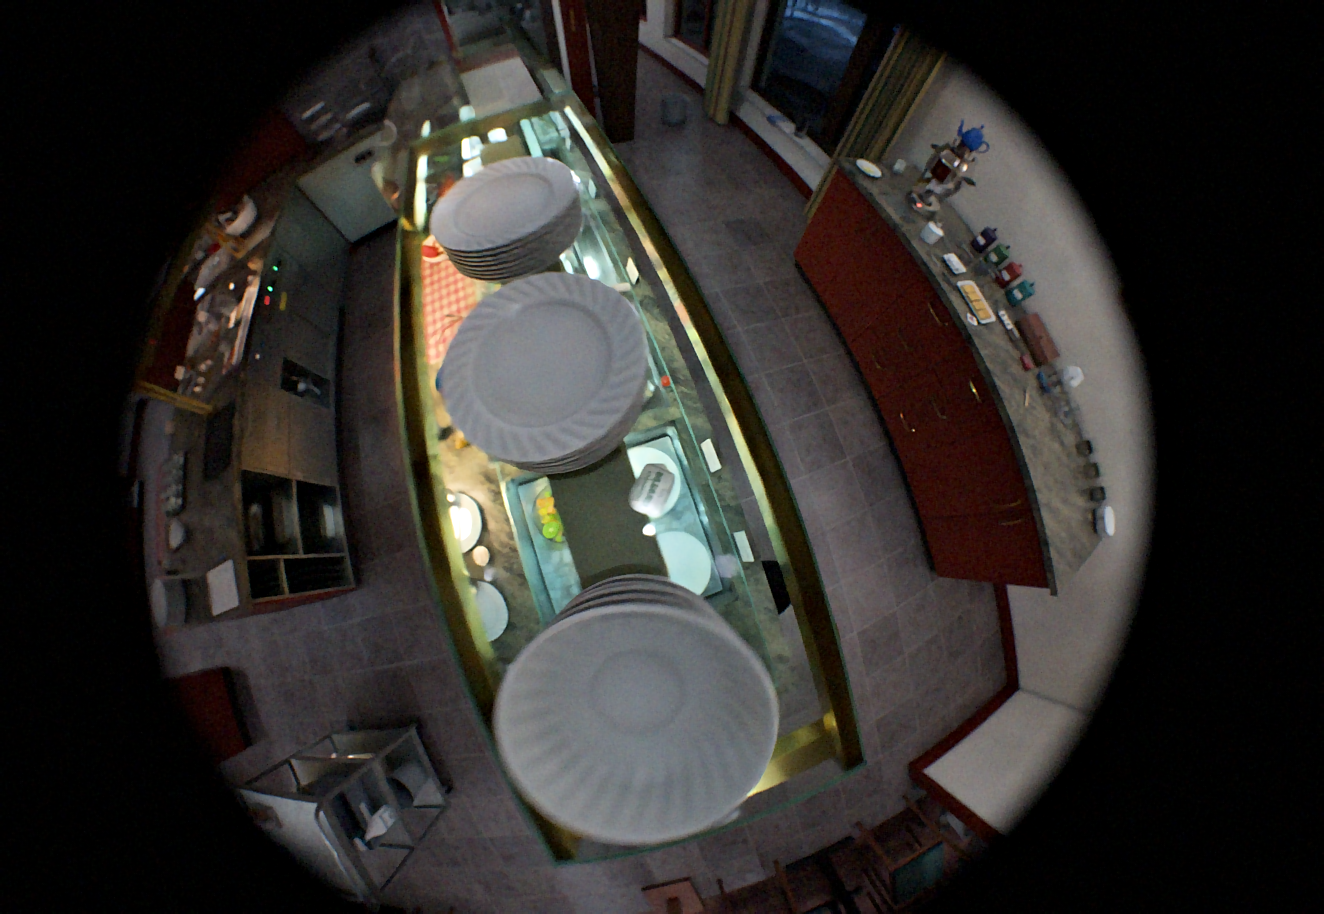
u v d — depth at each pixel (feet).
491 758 4.836
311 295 5.308
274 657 5.067
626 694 0.621
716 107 7.378
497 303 0.919
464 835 4.410
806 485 5.742
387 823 2.947
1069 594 3.345
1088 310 2.291
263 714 4.729
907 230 3.530
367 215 6.402
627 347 0.880
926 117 3.154
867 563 5.448
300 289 4.949
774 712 0.449
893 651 5.097
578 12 4.185
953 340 3.552
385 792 3.204
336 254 6.229
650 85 8.676
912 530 5.534
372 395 6.220
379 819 2.883
